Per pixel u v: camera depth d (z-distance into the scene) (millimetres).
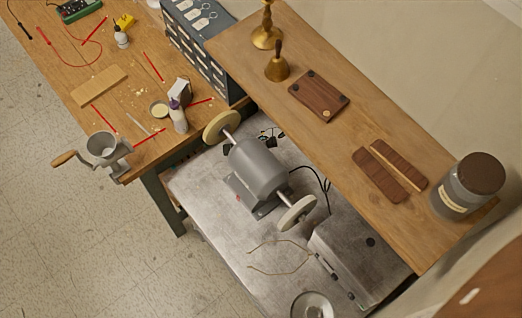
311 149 1017
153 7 1731
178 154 1674
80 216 2352
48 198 2393
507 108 814
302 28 1171
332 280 1440
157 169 1652
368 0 944
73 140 2546
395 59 986
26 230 2315
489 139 898
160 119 1576
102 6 1800
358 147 1021
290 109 1063
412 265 909
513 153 868
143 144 1533
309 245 1444
